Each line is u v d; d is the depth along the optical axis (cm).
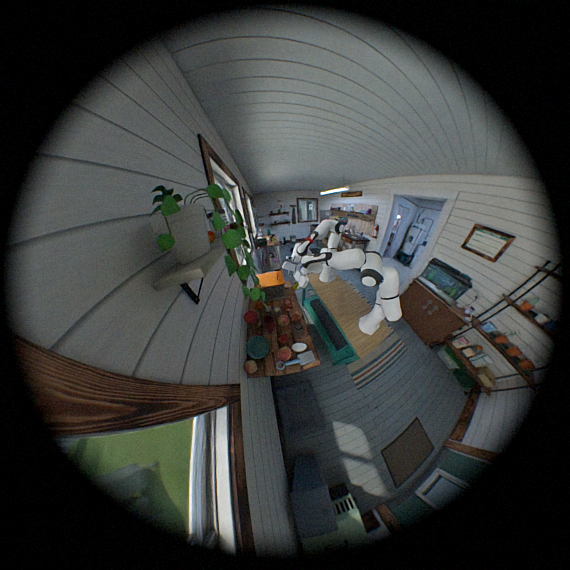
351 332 64.7
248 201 200.2
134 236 8.0
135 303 8.1
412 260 198.7
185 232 13.4
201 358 20.7
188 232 14.0
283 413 51.3
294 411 54.9
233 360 37.1
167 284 13.0
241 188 115.8
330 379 79.3
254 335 64.0
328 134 38.9
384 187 103.3
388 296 36.5
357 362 86.0
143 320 9.0
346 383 70.9
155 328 11.1
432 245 62.4
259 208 339.4
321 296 99.7
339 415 45.9
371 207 153.6
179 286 20.7
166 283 12.8
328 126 29.8
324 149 63.3
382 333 55.8
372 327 55.5
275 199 326.5
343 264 46.3
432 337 52.2
